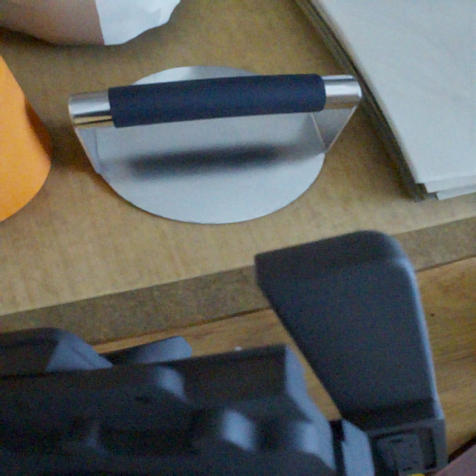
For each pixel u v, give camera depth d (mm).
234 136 283
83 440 51
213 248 268
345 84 218
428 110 275
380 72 278
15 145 199
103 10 217
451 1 308
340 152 291
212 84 208
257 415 51
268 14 313
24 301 248
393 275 57
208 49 298
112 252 261
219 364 56
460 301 320
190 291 1008
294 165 283
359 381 75
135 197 267
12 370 59
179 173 273
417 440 86
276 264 62
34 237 257
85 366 65
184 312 996
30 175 235
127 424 55
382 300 60
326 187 284
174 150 276
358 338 66
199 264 265
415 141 268
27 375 57
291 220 277
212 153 278
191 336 294
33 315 955
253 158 281
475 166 270
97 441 52
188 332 294
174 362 58
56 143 271
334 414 292
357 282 58
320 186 284
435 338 312
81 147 272
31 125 215
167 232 267
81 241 260
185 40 298
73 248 259
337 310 62
